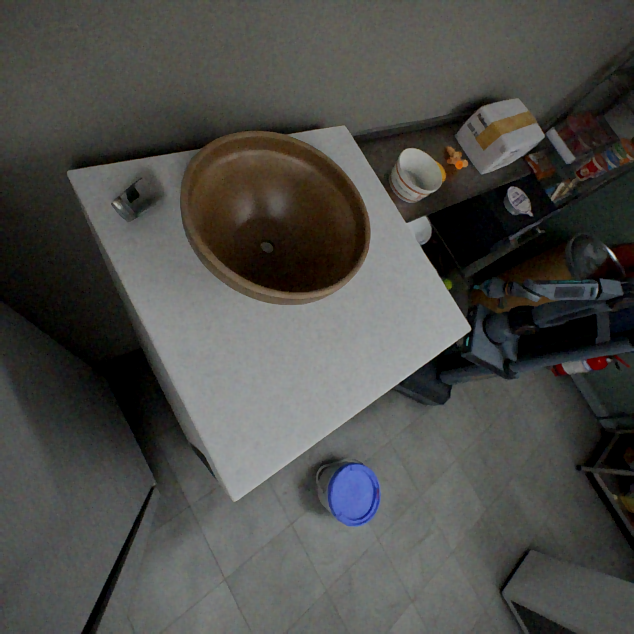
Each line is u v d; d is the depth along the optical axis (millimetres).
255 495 1881
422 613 2014
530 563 2289
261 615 1716
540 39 1010
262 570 1780
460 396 2641
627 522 2682
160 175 577
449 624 2052
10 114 458
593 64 1432
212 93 592
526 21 886
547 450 2801
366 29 638
